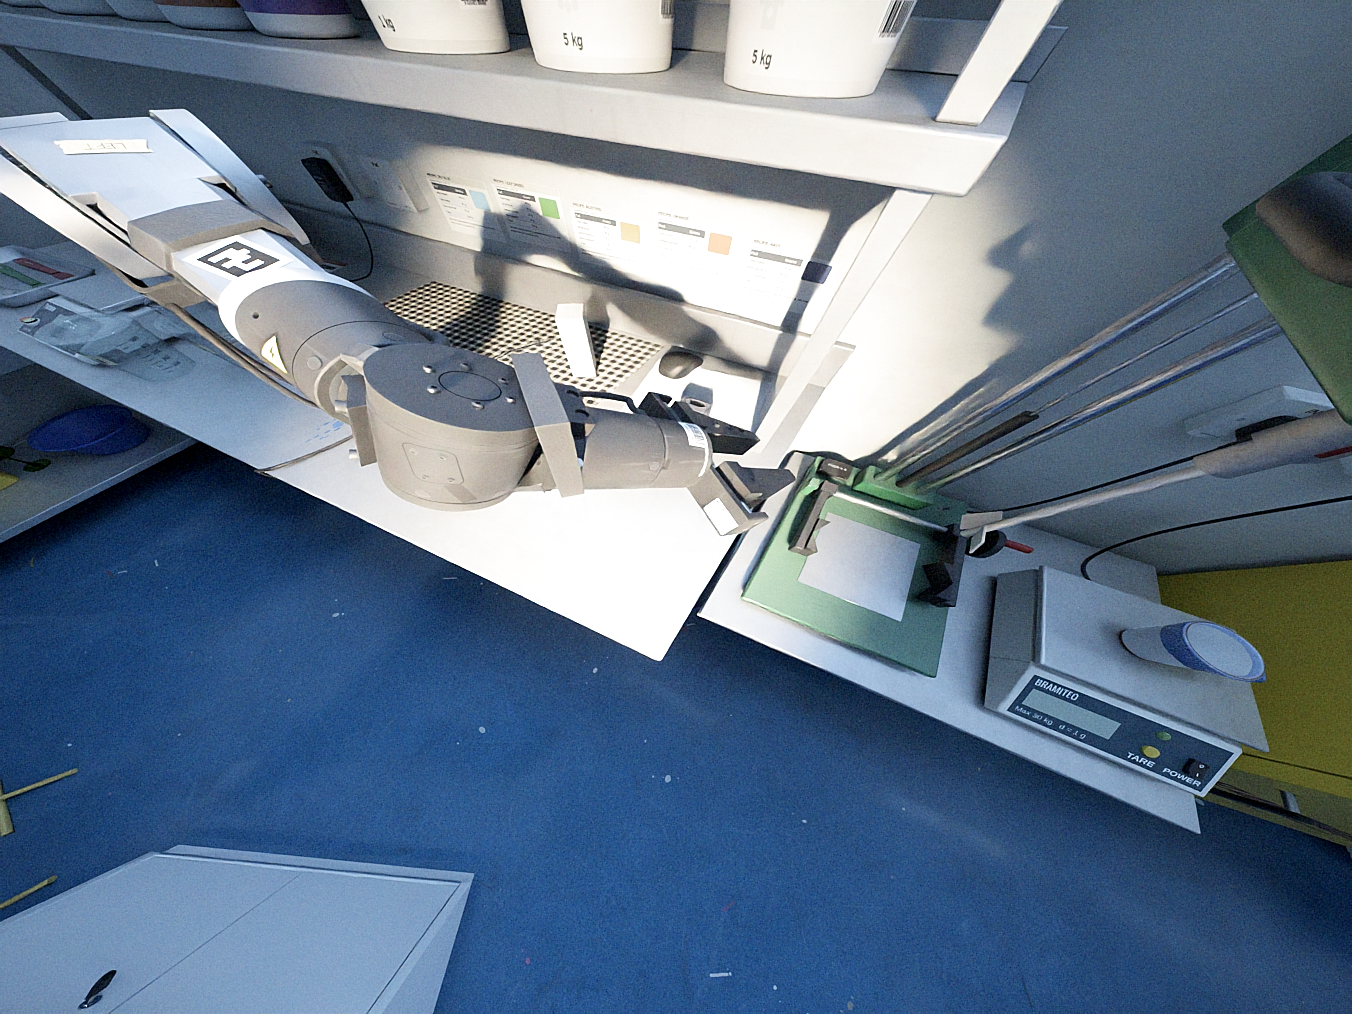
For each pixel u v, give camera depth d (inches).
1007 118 7.73
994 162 13.51
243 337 4.80
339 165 25.25
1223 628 18.51
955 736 39.89
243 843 33.37
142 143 5.41
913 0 7.45
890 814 35.94
